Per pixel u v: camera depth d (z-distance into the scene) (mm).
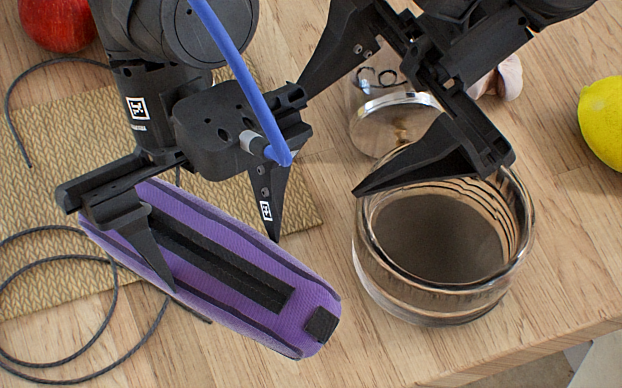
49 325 948
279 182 781
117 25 673
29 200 1000
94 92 1060
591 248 1015
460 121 756
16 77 1067
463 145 732
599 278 1000
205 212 794
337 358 949
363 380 941
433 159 754
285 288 752
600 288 996
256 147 640
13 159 1020
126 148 1033
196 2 596
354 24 799
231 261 770
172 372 934
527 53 1117
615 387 1274
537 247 1012
